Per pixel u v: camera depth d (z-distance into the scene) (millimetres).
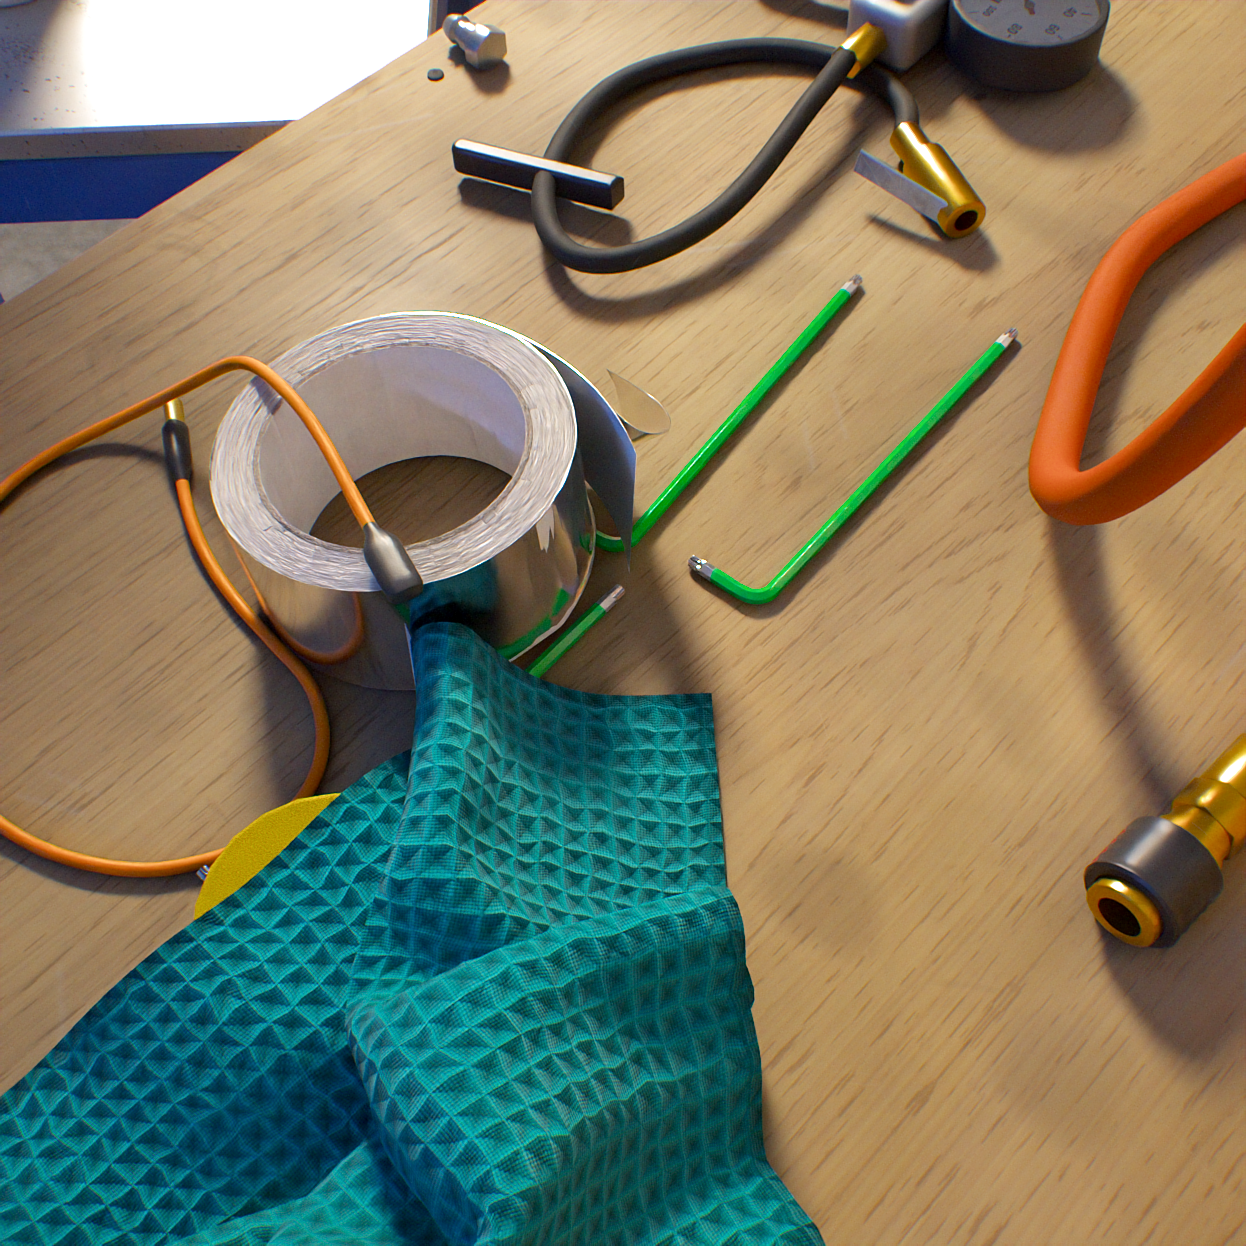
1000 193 560
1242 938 399
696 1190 354
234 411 444
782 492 485
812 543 468
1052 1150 371
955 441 495
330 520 483
